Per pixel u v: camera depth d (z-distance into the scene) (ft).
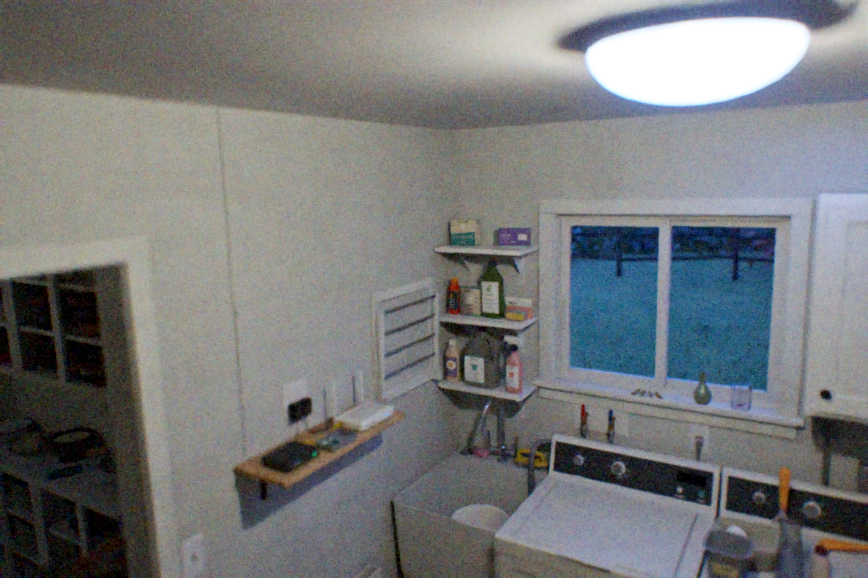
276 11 2.657
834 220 6.339
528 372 9.588
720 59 2.897
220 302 6.099
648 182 8.262
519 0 2.583
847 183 7.143
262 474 6.171
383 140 8.181
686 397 8.506
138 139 5.273
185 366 5.802
